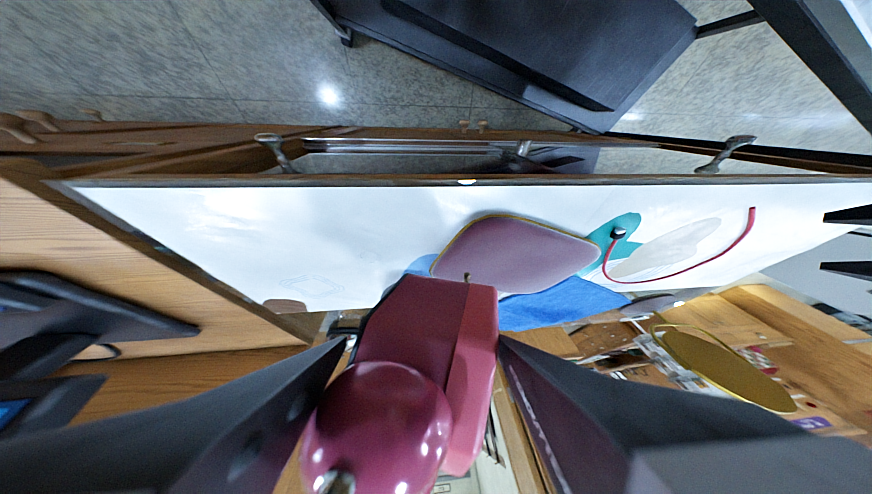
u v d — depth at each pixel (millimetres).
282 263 229
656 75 625
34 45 588
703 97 860
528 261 244
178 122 701
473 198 182
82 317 247
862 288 1002
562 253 232
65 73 637
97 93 680
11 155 237
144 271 220
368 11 476
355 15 479
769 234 276
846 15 127
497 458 2055
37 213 156
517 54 494
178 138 357
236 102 731
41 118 384
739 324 2365
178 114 743
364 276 265
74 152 240
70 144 276
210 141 333
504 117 850
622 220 225
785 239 290
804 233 282
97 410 358
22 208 152
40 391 176
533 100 648
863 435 3797
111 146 270
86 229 172
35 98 675
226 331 367
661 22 473
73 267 205
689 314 2470
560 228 225
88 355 397
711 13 664
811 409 2010
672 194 201
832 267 111
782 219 251
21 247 180
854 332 2110
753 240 284
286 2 570
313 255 224
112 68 638
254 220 179
